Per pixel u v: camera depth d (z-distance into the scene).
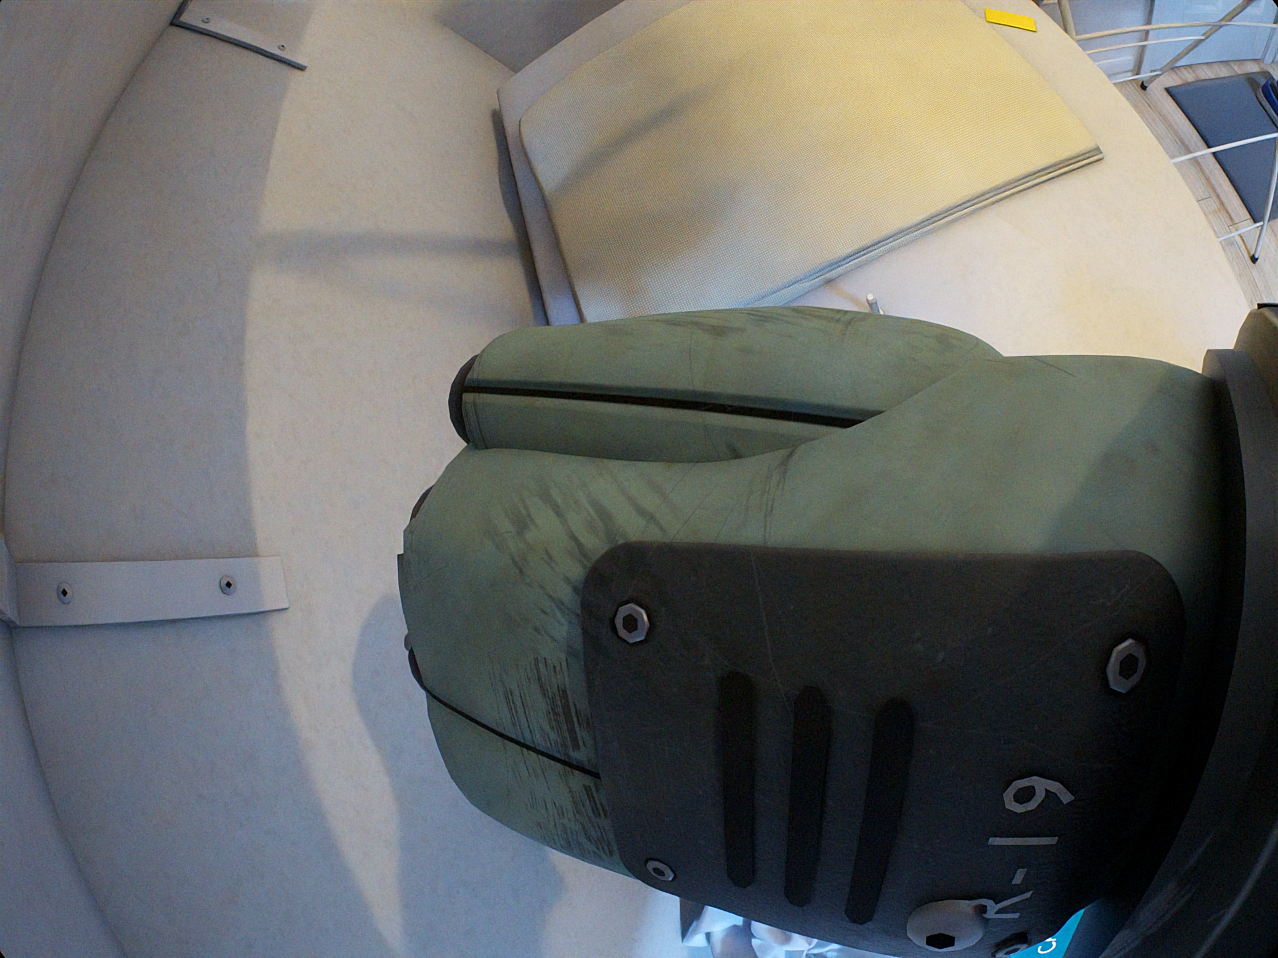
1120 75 0.579
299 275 0.259
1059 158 0.222
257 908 0.126
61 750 0.087
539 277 0.437
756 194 0.331
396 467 0.289
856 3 0.279
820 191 0.309
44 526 0.110
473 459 0.056
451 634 0.052
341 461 0.258
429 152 0.397
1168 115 0.542
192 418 0.187
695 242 0.344
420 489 0.299
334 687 0.212
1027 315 0.252
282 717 0.183
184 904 0.100
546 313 0.476
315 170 0.282
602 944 0.265
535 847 0.266
